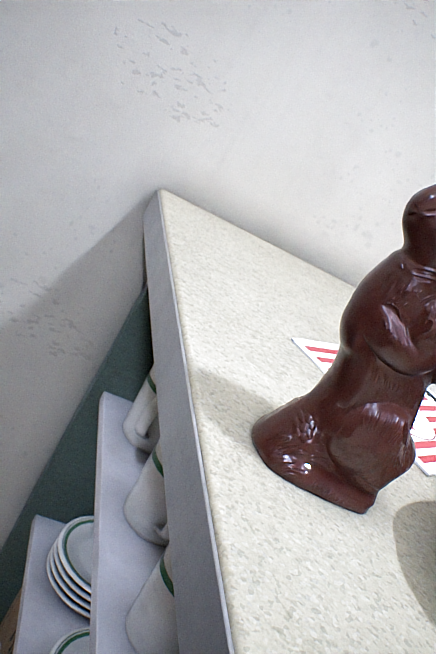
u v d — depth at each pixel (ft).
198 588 1.016
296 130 2.689
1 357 2.952
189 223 2.450
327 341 2.134
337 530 1.229
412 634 1.077
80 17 2.394
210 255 2.253
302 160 2.747
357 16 2.523
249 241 2.688
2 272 2.781
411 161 2.812
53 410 3.108
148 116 2.585
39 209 2.686
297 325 2.111
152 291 2.045
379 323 1.182
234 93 2.591
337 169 2.784
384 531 1.314
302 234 2.892
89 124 2.568
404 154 2.794
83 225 2.741
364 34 2.556
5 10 2.347
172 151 2.659
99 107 2.545
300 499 1.253
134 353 2.930
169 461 1.342
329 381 1.295
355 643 0.987
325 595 1.048
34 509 3.233
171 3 2.416
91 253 2.799
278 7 2.472
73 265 2.811
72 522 3.058
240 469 1.233
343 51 2.575
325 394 1.289
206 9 2.441
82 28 2.412
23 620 2.705
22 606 2.766
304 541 1.145
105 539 2.224
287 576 1.040
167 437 1.408
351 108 2.679
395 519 1.379
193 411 1.351
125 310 2.935
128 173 2.673
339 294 2.731
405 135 2.758
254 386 1.567
